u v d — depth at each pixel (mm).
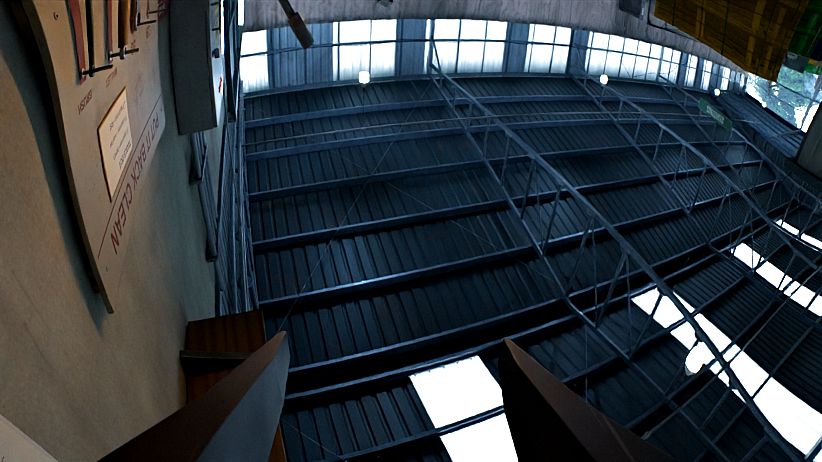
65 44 392
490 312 6250
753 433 3654
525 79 11157
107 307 588
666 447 3951
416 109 9377
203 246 1975
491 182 8130
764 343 5077
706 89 14368
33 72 361
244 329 1357
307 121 8617
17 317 308
